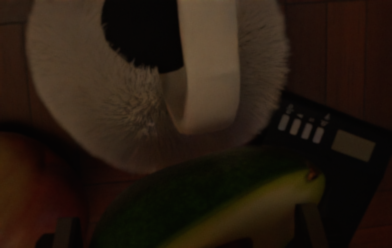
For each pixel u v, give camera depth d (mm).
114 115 380
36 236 395
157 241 250
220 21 287
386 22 478
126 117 382
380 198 515
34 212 395
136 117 377
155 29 396
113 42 392
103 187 479
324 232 259
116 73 383
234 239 271
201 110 308
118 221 262
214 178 259
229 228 263
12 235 392
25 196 398
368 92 490
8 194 396
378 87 490
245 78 387
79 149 469
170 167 276
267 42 397
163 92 385
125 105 383
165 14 399
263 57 403
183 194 257
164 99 381
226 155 268
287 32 469
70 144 467
